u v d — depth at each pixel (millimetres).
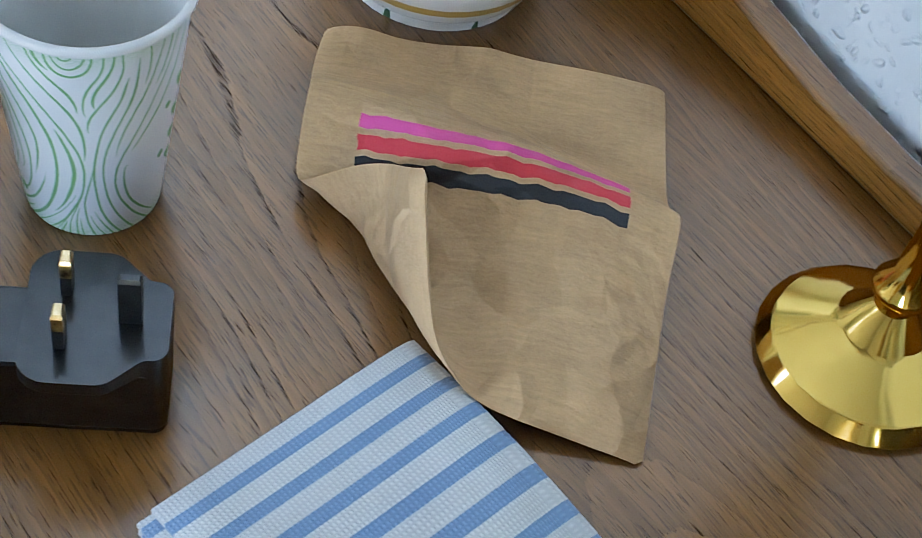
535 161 635
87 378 518
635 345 608
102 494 544
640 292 623
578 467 580
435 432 561
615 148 683
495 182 630
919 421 602
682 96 712
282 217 633
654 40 733
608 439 582
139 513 541
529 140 666
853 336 606
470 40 715
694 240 658
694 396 608
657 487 579
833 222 677
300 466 545
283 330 599
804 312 621
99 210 600
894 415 600
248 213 632
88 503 541
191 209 629
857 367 604
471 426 565
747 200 677
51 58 526
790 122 712
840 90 698
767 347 619
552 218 626
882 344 602
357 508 538
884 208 685
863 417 599
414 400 568
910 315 591
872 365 603
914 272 580
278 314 603
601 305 611
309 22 706
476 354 596
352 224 636
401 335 605
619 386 593
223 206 632
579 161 669
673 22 743
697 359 619
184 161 644
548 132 683
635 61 722
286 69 686
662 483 581
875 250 670
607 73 714
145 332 532
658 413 600
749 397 611
